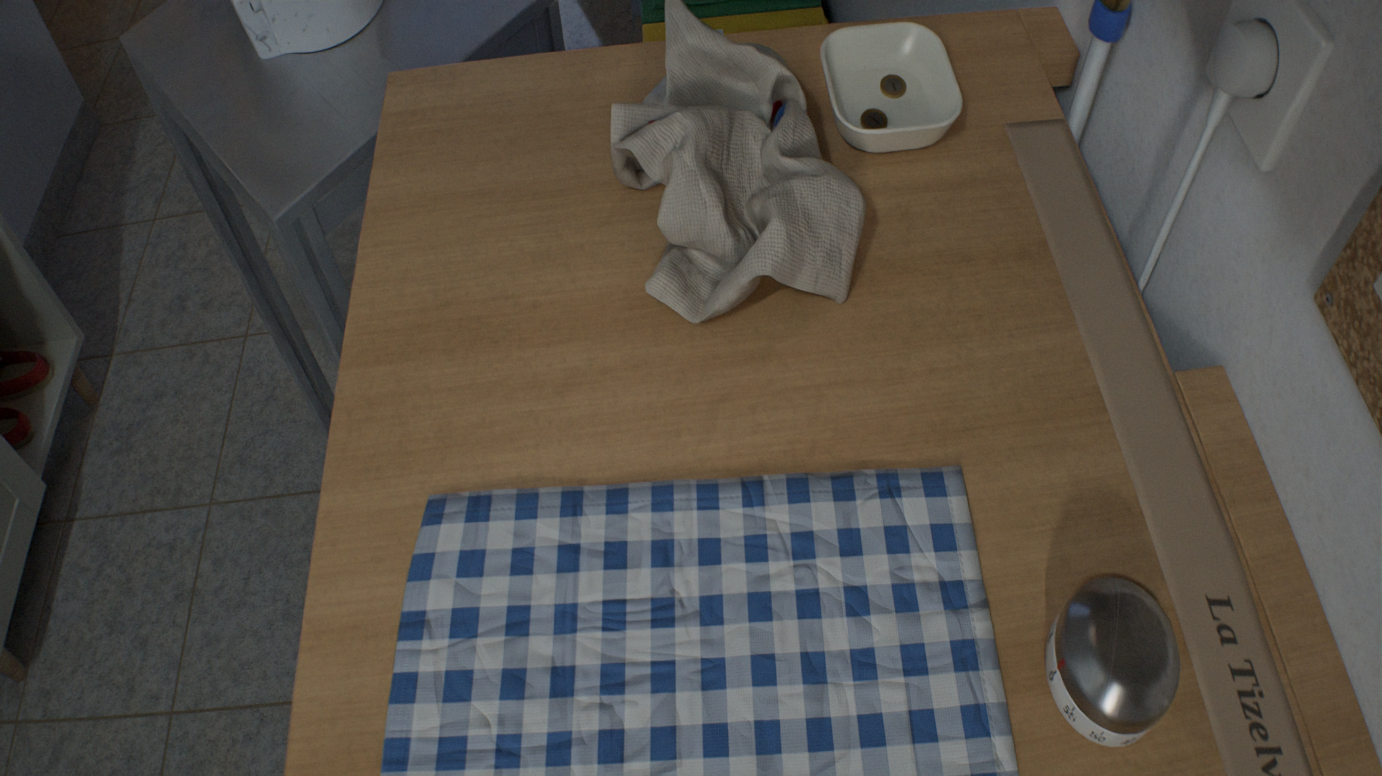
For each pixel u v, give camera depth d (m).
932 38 0.698
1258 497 0.515
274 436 1.621
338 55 0.891
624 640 0.473
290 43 0.888
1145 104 0.639
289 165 0.808
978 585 0.486
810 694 0.458
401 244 0.626
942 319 0.586
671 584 0.488
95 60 2.241
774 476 0.521
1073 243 0.619
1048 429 0.542
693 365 0.569
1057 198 0.643
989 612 0.477
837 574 0.489
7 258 1.409
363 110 0.845
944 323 0.585
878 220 0.633
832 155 0.667
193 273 1.832
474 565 0.494
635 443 0.540
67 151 1.952
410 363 0.572
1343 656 0.463
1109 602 0.436
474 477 0.529
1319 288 0.458
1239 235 0.540
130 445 1.612
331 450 0.539
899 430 0.543
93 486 1.566
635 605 0.482
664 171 0.583
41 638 1.410
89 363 1.713
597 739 0.446
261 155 0.816
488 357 0.574
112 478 1.575
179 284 1.817
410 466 0.533
